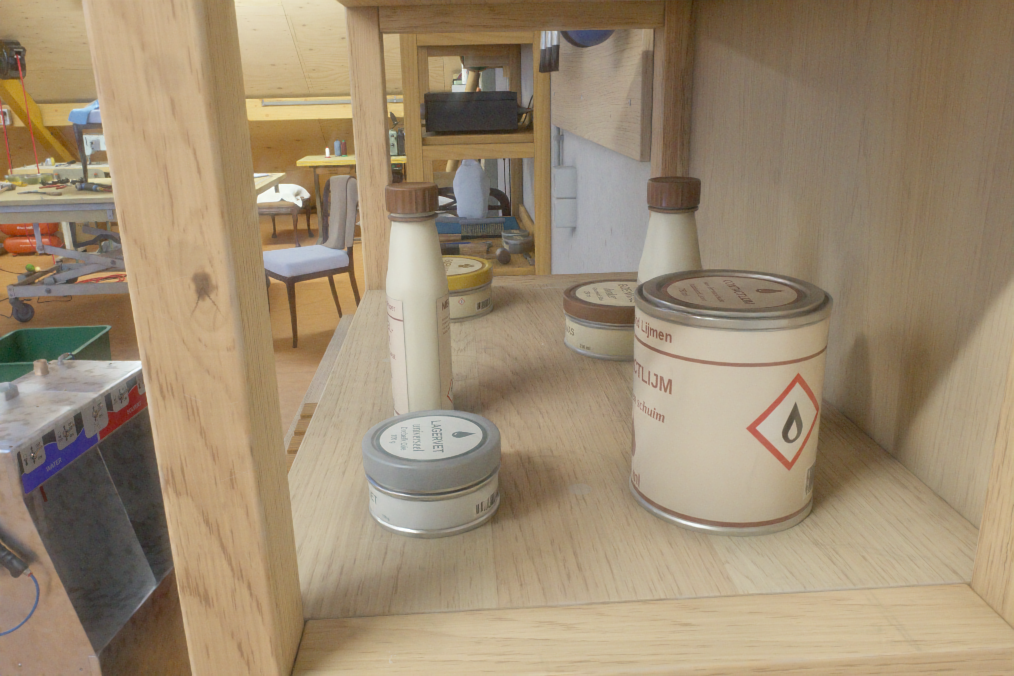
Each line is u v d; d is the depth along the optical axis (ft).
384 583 1.236
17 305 16.664
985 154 1.294
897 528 1.352
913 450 1.536
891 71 1.562
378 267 2.986
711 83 2.651
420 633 1.122
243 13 20.697
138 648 5.215
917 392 1.515
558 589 1.212
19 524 4.564
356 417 1.855
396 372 1.725
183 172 0.829
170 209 0.839
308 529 1.392
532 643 1.097
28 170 21.698
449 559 1.294
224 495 0.938
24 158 26.436
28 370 8.670
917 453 1.523
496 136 7.343
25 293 16.578
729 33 2.461
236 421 0.912
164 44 0.792
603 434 1.736
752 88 2.290
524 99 9.858
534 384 2.031
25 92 22.816
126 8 0.780
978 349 1.331
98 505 5.352
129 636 5.111
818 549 1.298
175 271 0.858
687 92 2.866
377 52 2.767
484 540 1.346
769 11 2.146
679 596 1.191
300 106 24.006
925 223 1.468
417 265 1.654
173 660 5.657
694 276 1.496
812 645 1.080
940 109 1.409
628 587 1.213
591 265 5.327
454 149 7.283
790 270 2.075
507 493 1.497
